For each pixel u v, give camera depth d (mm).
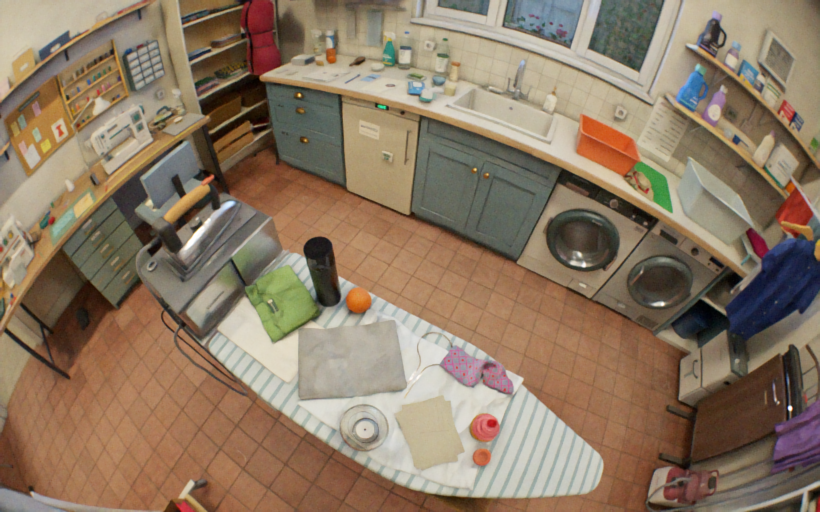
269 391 626
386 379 662
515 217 1787
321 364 671
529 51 1544
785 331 828
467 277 1996
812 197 693
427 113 1522
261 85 2587
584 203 1514
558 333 1789
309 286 808
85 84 1010
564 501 1166
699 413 1228
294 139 2214
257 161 2609
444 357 711
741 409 878
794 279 636
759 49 603
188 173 1443
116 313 1523
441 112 1505
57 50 574
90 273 1237
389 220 2248
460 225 2042
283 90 1894
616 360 1684
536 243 1876
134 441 1074
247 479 1132
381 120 1747
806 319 660
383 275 1950
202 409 1302
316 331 720
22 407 772
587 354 1706
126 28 1066
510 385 668
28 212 913
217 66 2035
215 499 1024
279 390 631
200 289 625
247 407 1361
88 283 1609
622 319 1883
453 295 1905
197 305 631
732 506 612
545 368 1642
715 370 1206
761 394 769
